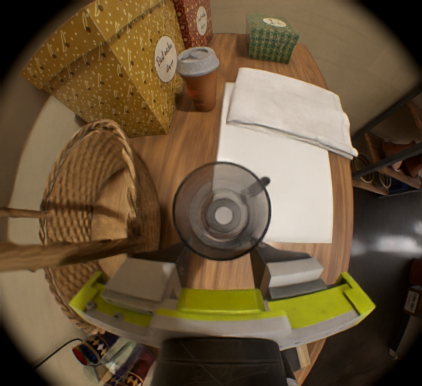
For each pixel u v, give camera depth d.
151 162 0.257
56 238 0.162
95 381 0.171
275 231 0.217
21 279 0.103
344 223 0.206
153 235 0.191
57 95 0.107
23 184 0.122
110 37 0.064
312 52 0.341
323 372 0.704
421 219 0.817
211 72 0.166
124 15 0.060
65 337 0.157
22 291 0.098
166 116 0.240
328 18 0.172
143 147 0.264
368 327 0.740
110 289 0.054
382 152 0.543
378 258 0.888
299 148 0.235
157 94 0.190
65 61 0.064
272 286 0.068
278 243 0.215
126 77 0.118
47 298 0.150
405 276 0.754
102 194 0.249
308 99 0.231
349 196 0.212
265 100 0.245
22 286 0.101
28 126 0.108
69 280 0.154
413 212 0.865
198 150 0.251
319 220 0.212
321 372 0.710
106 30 0.056
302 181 0.225
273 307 0.056
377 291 0.817
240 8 0.239
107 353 0.194
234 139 0.248
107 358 0.190
